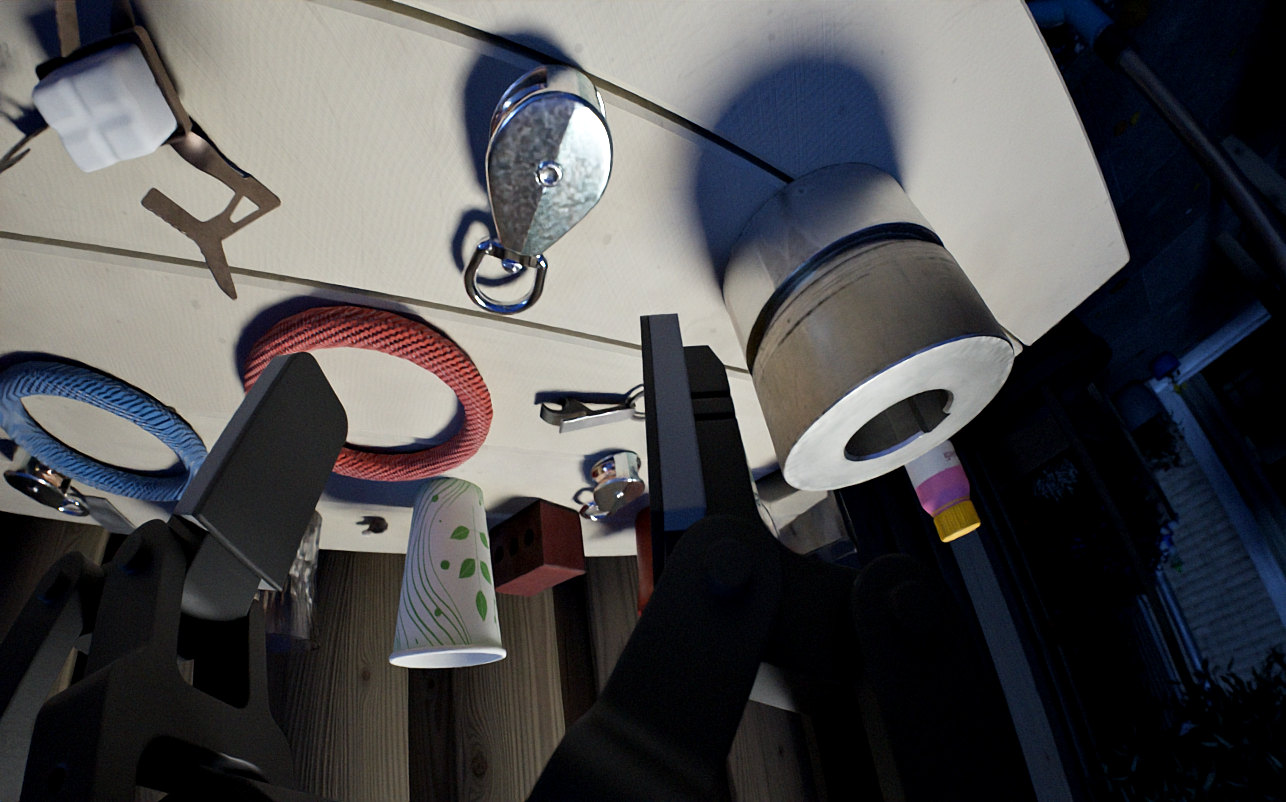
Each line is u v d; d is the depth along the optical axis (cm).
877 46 12.7
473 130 13.2
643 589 37.9
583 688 53.2
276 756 5.1
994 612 74.5
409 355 18.3
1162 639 189.2
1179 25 51.2
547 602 54.0
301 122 11.5
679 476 5.2
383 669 41.5
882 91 14.0
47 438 17.7
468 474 30.8
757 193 17.1
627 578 60.8
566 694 51.9
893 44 12.6
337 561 44.6
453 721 43.1
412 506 33.3
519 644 49.7
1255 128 68.9
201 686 5.2
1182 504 190.9
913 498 109.6
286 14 9.2
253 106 10.6
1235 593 156.3
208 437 22.0
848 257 14.5
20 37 6.5
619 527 44.4
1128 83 62.0
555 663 50.5
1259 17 46.6
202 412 20.5
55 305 12.7
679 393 6.1
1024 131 15.6
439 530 28.3
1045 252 22.3
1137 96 64.2
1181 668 58.4
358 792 34.6
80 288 12.6
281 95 10.7
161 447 21.7
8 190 9.0
